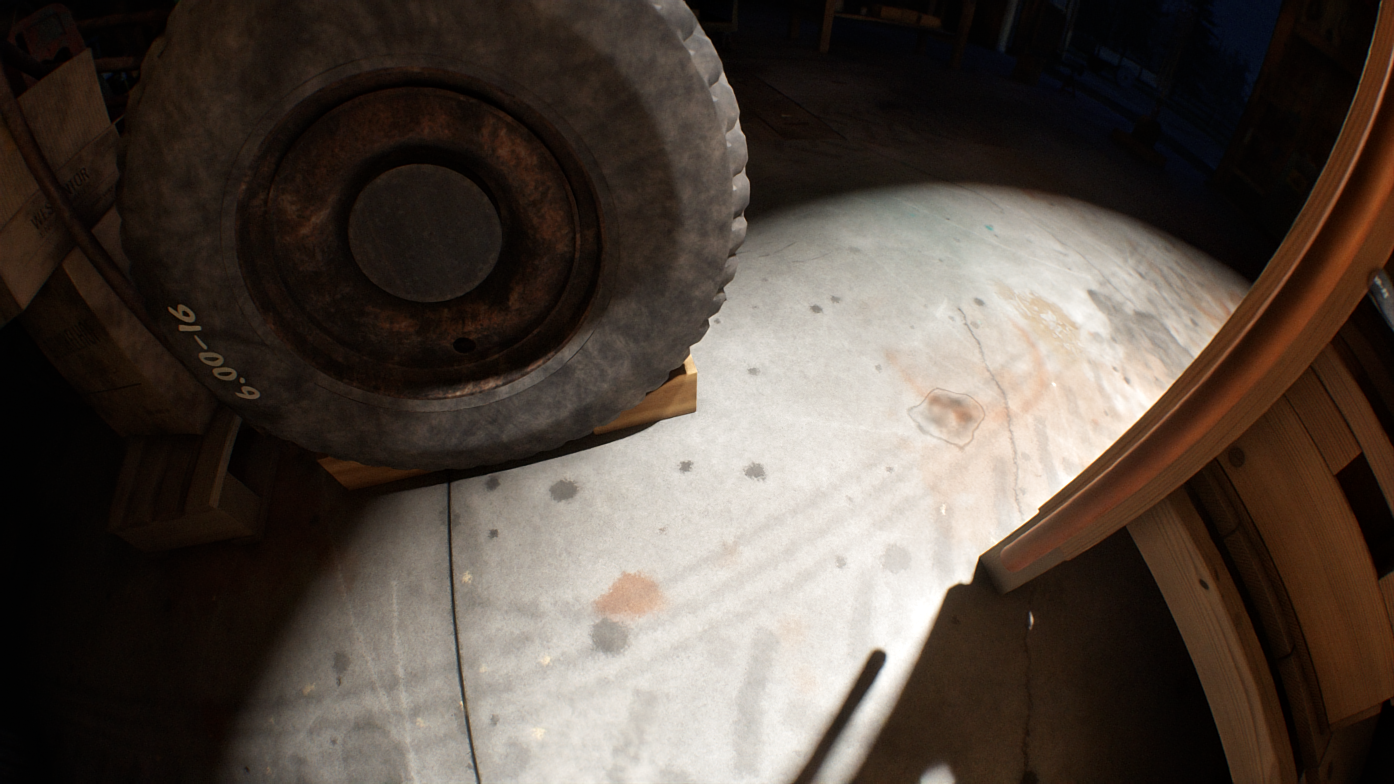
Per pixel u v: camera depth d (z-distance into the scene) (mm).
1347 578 118
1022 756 411
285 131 268
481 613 536
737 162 409
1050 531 290
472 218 445
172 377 439
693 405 732
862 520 638
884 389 790
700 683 500
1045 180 1537
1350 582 113
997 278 1030
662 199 413
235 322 335
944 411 763
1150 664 453
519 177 409
